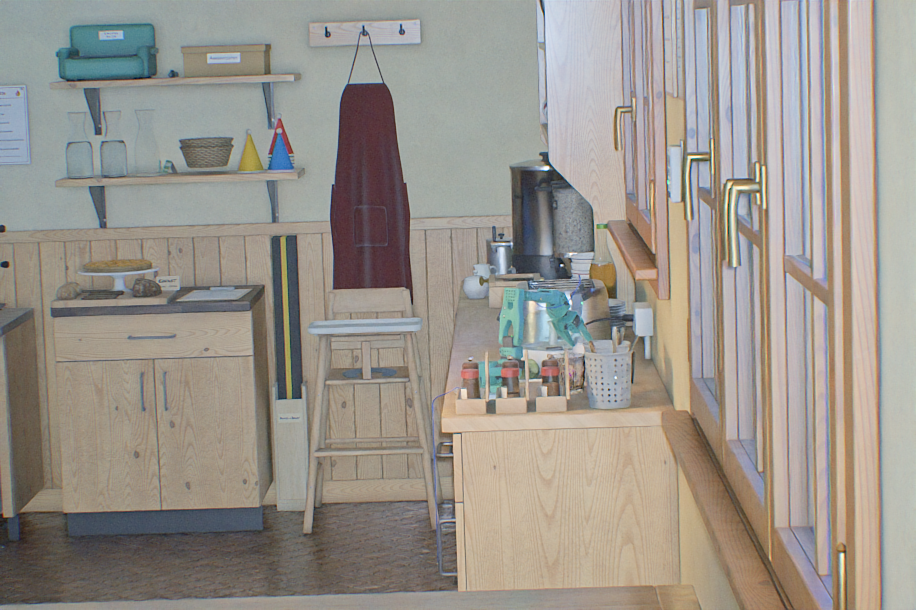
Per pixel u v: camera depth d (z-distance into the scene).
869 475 2.477
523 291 5.847
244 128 8.944
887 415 2.431
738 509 3.752
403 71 8.909
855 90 2.429
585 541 5.548
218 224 8.985
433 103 8.921
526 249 8.002
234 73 8.660
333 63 8.909
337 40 8.872
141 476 8.566
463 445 5.525
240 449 8.548
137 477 8.567
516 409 5.556
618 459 5.524
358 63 8.908
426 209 8.969
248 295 8.637
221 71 8.660
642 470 5.526
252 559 8.176
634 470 5.526
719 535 3.565
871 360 2.462
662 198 5.546
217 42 8.907
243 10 8.891
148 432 8.546
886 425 2.439
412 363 8.553
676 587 4.440
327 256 8.993
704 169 4.508
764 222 3.219
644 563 5.552
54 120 8.951
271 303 9.018
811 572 2.927
